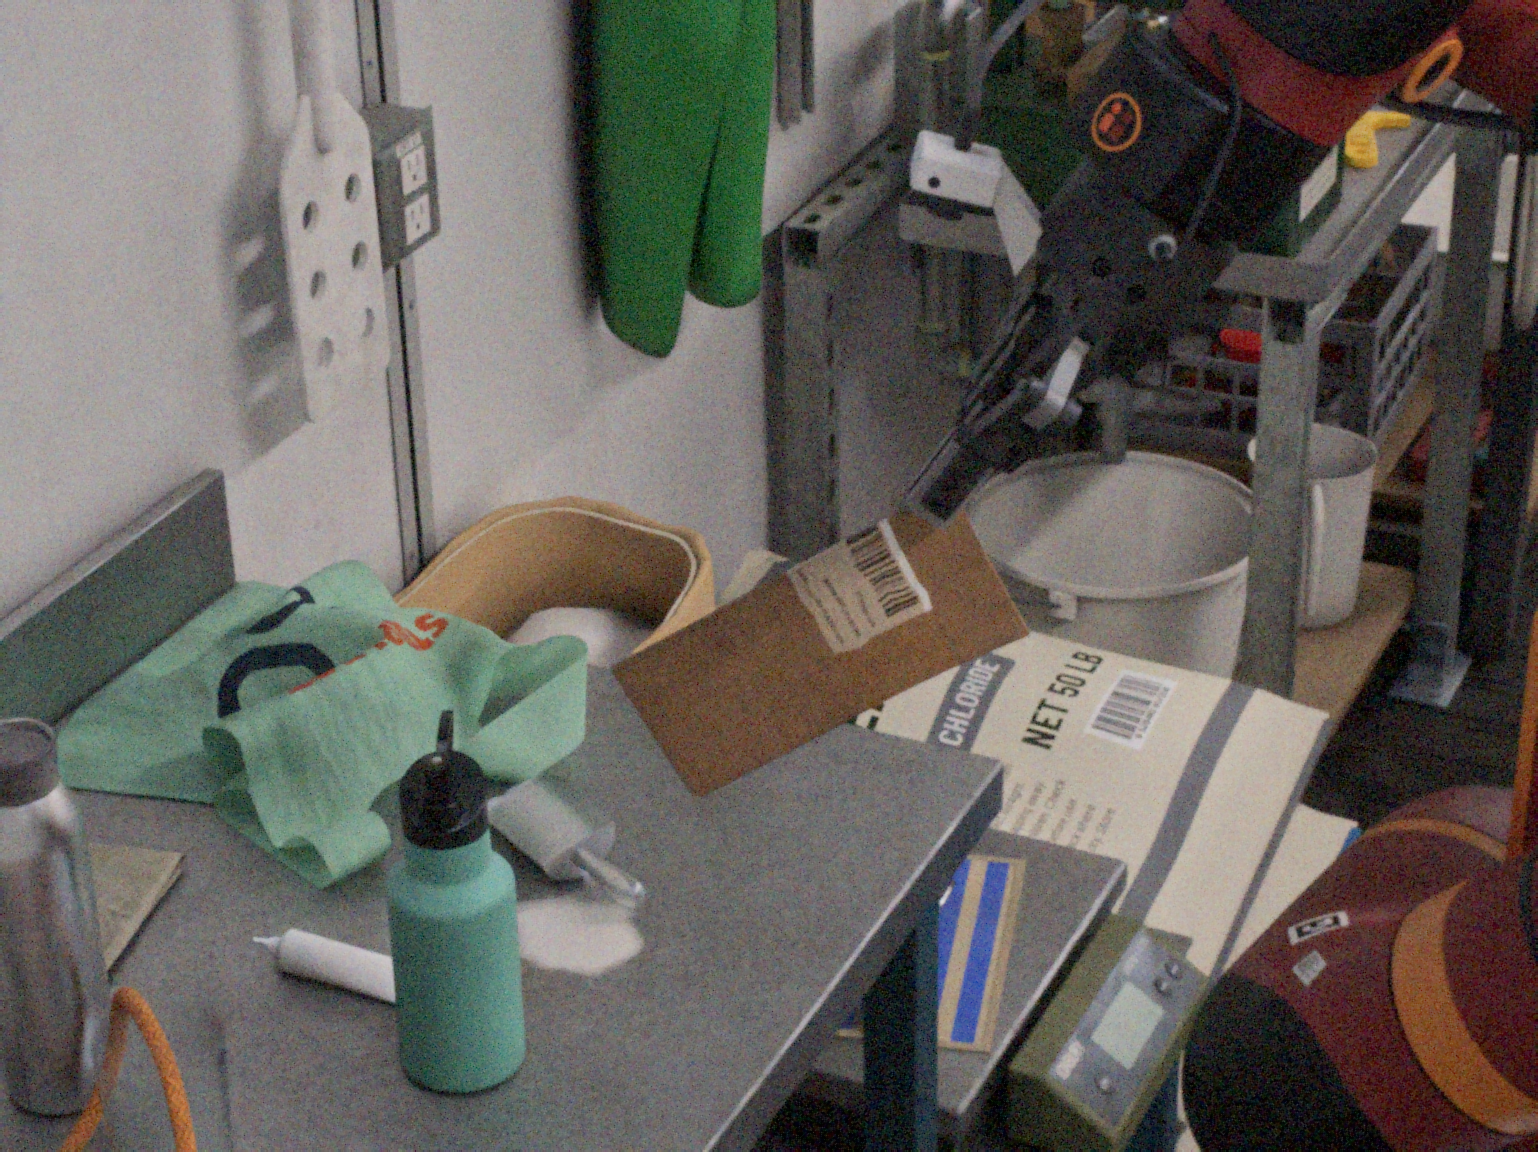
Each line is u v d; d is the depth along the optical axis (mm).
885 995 2056
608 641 2581
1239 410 3850
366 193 2259
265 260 2273
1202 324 3771
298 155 2172
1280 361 2789
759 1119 1719
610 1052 1743
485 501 2643
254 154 2234
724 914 1853
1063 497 3362
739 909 1856
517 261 2611
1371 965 1316
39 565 2101
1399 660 3706
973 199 1282
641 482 2907
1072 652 2798
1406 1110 1302
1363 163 3003
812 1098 2290
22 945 1670
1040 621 3158
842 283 3243
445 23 2433
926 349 3209
